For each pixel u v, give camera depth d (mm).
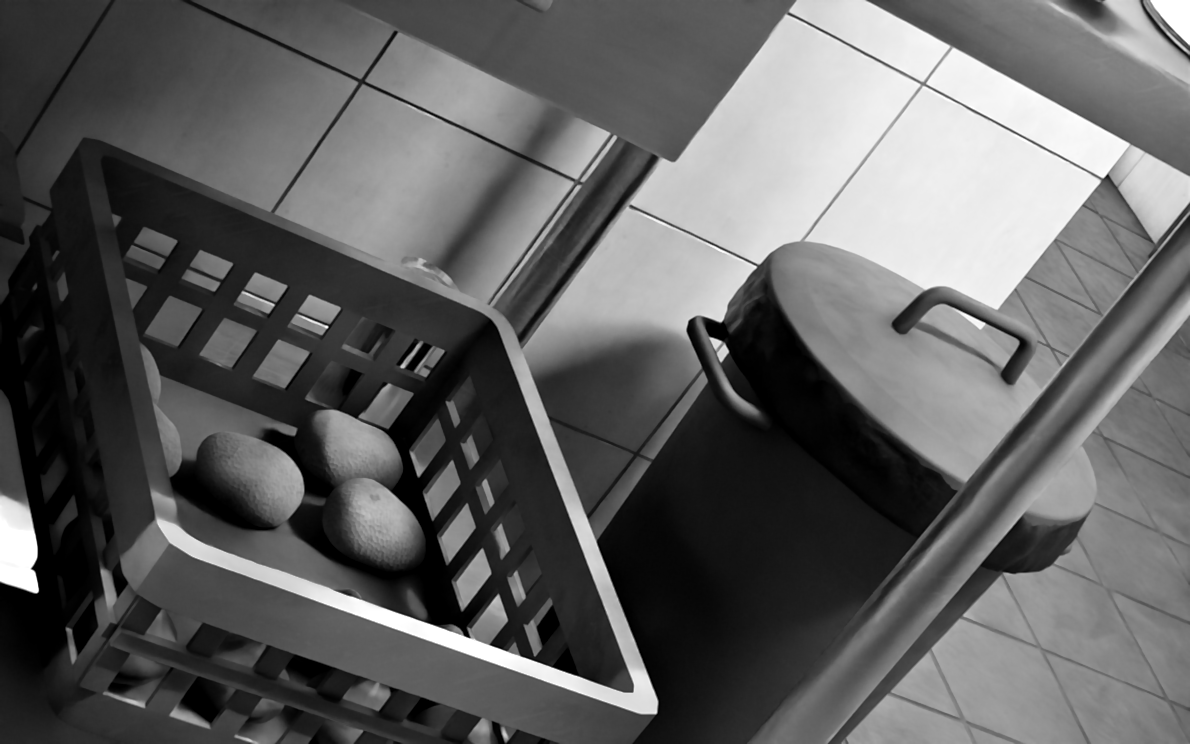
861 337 2183
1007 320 2236
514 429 2107
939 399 2172
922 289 2358
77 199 1971
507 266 2377
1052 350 4064
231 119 2237
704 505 2221
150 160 2241
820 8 2305
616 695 1857
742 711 2245
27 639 1803
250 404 2175
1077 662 3275
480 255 2364
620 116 1525
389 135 2279
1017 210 2467
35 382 2030
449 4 1463
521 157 2321
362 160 2286
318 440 2124
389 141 2282
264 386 2169
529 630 2009
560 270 2300
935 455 2122
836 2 2305
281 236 2096
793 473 2172
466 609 2076
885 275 2323
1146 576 3607
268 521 2041
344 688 1798
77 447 1849
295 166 2275
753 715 2247
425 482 2183
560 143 2321
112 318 1853
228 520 2041
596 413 2486
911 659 2269
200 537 2002
